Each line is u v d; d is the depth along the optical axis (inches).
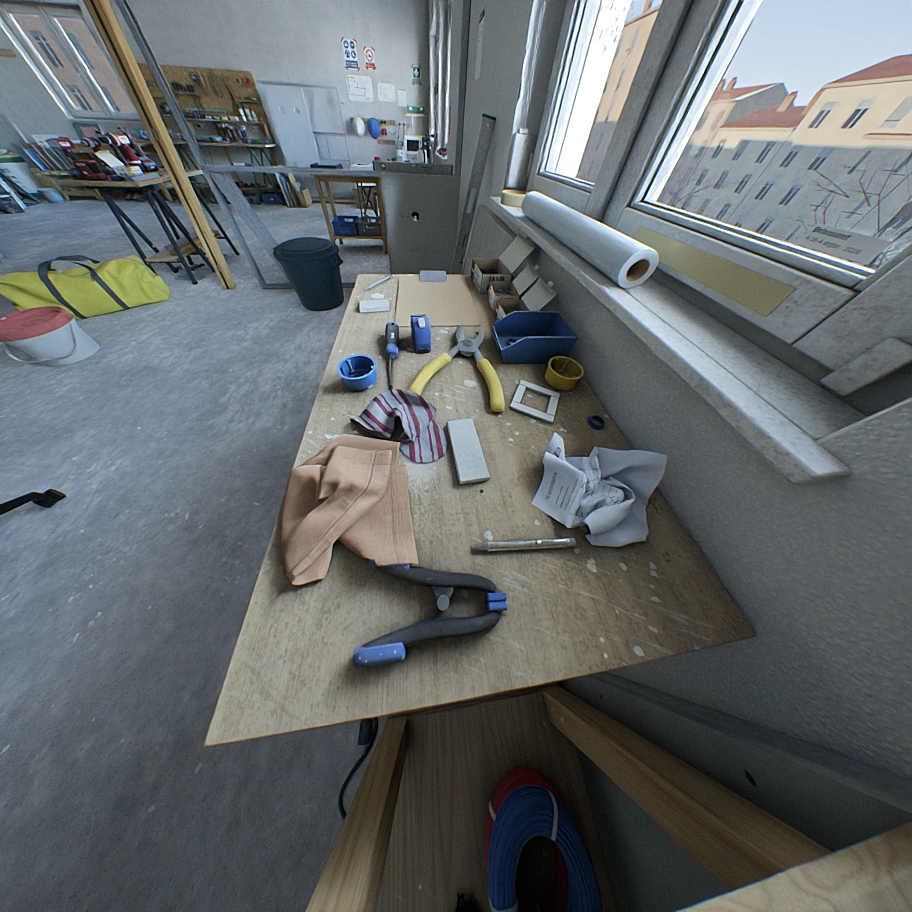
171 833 20.82
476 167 45.01
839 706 8.51
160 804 21.71
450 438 16.21
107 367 59.38
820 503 8.84
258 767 23.42
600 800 18.12
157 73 53.29
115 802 21.61
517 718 20.39
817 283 10.57
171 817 21.32
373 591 10.75
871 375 9.19
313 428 16.33
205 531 37.02
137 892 19.03
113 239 119.97
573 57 26.87
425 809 17.26
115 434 47.15
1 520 36.12
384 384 19.45
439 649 9.62
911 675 7.14
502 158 38.80
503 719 20.32
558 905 14.41
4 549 33.75
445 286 31.79
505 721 20.25
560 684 23.57
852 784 6.90
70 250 108.16
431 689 8.88
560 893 14.71
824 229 10.78
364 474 13.27
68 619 29.49
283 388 57.85
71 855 19.83
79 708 25.03
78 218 141.60
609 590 11.20
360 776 23.45
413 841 16.40
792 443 8.71
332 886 7.78
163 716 25.09
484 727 19.98
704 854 8.42
